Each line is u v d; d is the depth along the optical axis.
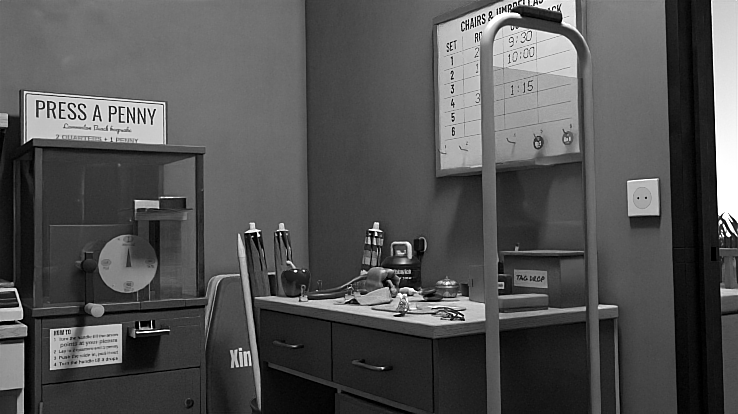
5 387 1.992
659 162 1.709
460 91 2.276
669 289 1.686
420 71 2.466
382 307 1.788
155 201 2.332
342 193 2.878
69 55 2.625
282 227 2.742
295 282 2.147
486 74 1.454
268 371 2.191
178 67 2.835
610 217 1.823
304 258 3.092
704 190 1.677
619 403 1.781
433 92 2.408
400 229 2.557
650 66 1.730
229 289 2.760
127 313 2.273
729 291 2.358
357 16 2.793
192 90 2.861
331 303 1.962
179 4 2.846
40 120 2.459
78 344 2.194
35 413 2.126
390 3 2.613
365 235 2.741
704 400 1.663
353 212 2.811
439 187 2.380
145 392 2.294
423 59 2.453
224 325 2.722
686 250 1.653
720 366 1.705
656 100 1.717
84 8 2.658
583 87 1.609
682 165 1.657
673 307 1.678
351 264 2.821
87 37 2.660
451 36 2.313
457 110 2.288
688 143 1.671
